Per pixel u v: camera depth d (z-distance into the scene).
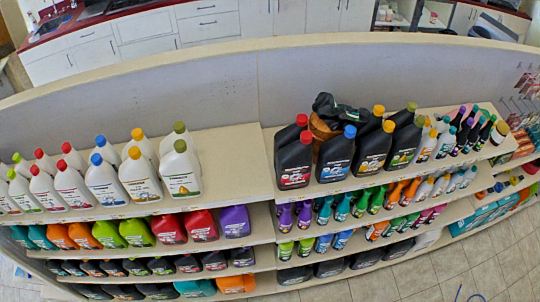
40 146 0.993
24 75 3.397
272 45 0.900
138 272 1.260
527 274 1.607
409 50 0.975
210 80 0.951
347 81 1.053
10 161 1.007
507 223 1.929
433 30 3.220
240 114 1.092
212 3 2.389
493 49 1.003
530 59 1.069
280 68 0.964
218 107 1.047
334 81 1.044
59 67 2.450
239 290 1.564
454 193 1.282
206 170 1.004
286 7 2.543
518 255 1.732
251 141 1.077
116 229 1.035
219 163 1.021
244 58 0.911
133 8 2.263
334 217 1.221
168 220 0.989
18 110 0.830
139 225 0.997
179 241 1.103
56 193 0.824
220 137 1.090
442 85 1.141
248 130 1.108
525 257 1.706
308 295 1.749
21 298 1.546
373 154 0.921
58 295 1.516
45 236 0.987
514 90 1.248
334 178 0.990
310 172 0.952
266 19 2.611
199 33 2.597
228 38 2.700
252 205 1.248
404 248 1.575
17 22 3.505
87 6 2.390
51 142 0.994
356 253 1.569
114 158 0.847
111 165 0.829
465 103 1.263
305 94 1.070
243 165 1.015
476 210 1.542
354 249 1.429
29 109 0.845
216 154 1.044
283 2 2.498
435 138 0.954
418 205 1.256
